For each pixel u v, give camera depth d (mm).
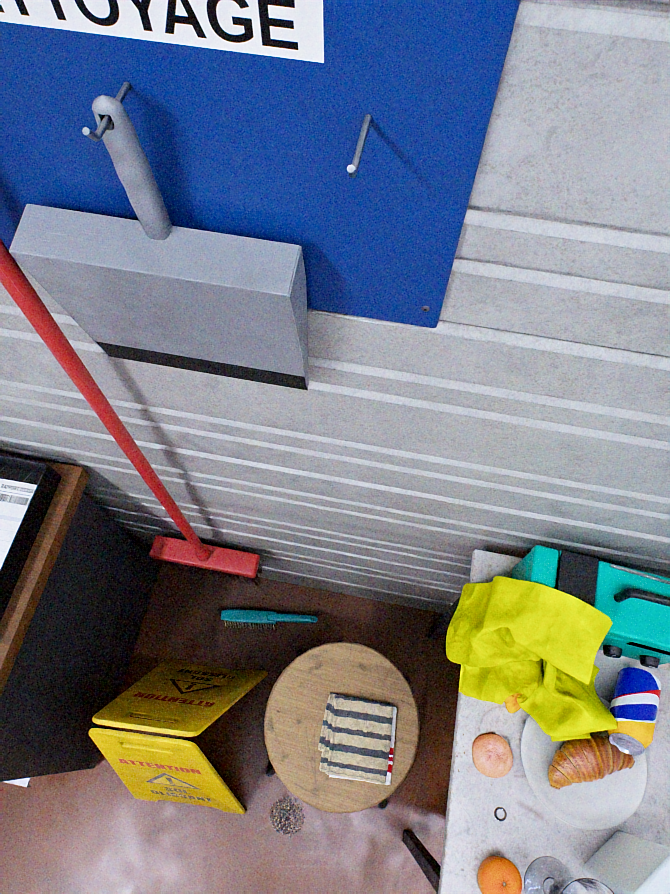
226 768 1630
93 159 484
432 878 1108
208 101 417
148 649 1761
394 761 1222
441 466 893
